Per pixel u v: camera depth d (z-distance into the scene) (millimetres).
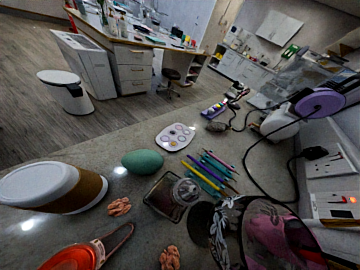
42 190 89
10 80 1187
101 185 155
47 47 1783
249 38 3673
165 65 2350
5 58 1356
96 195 146
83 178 119
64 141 979
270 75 3506
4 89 1101
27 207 90
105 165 206
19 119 972
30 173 93
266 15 3202
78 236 143
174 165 253
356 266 125
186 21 4443
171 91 2209
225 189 257
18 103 1059
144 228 168
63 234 140
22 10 2090
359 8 2240
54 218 146
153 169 189
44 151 884
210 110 400
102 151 220
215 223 112
